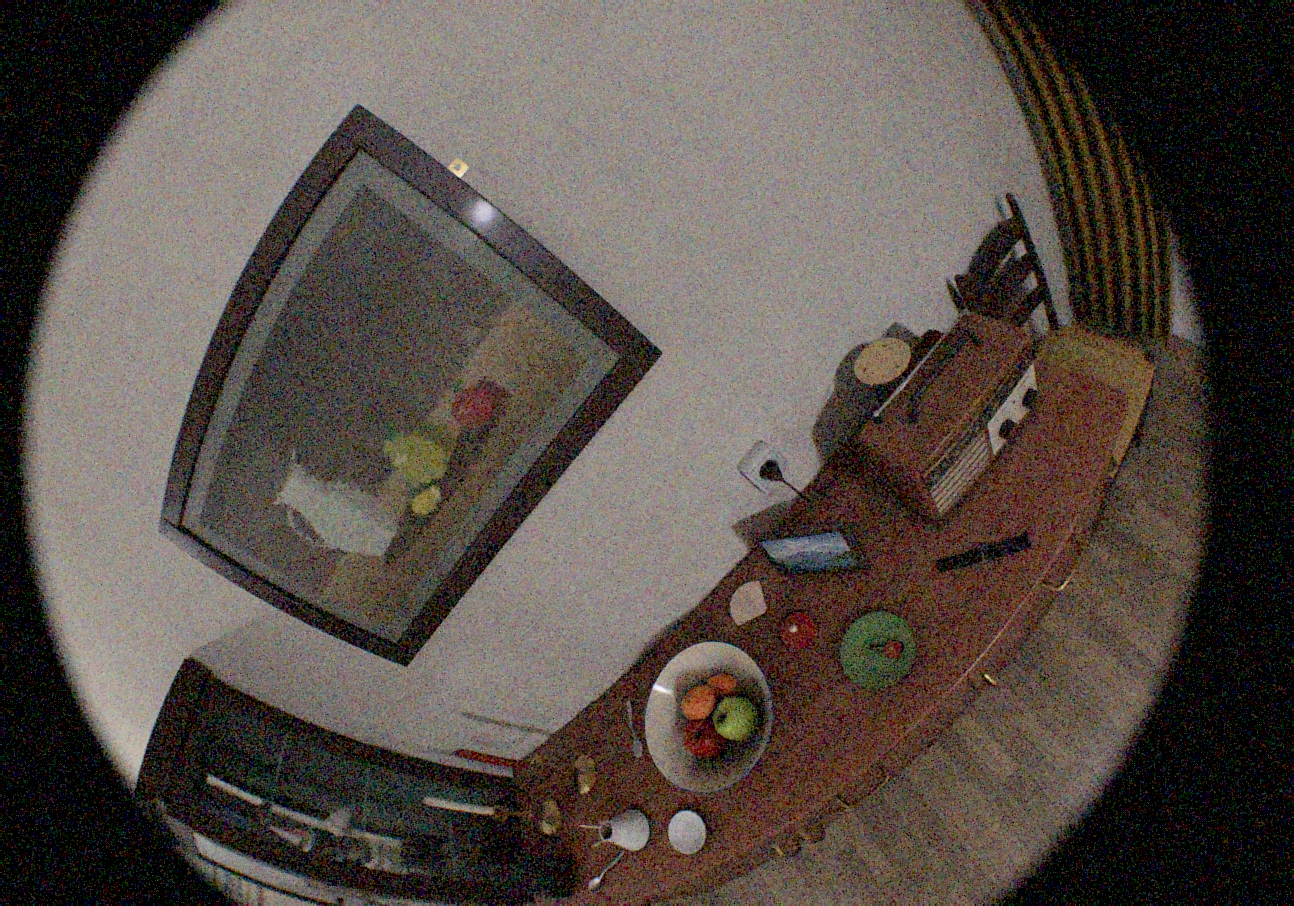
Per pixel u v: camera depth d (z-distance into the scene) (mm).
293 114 334
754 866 783
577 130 460
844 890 694
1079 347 705
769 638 683
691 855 500
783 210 580
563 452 613
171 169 283
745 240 585
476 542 630
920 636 484
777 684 617
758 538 683
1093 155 466
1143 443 657
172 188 297
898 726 430
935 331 670
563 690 872
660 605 839
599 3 380
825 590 655
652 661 853
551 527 686
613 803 677
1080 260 807
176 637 534
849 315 694
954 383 476
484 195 465
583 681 877
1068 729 525
